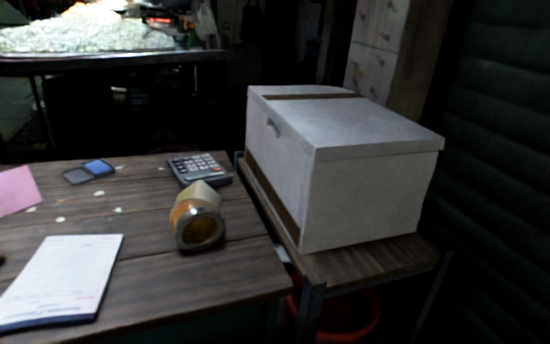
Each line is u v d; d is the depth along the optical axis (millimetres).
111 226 641
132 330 467
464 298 916
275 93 845
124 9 4200
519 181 751
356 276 626
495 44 767
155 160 900
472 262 880
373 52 934
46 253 549
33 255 555
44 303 465
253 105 862
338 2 4379
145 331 506
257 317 590
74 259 544
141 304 492
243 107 4034
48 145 2498
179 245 576
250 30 4020
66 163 840
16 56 1640
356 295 944
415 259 686
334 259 662
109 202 711
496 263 816
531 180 722
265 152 806
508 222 778
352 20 4568
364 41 966
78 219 652
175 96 3204
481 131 827
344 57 4325
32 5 8962
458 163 896
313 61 5208
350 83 1052
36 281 497
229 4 3907
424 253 705
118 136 2369
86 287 496
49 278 504
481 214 844
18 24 4148
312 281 604
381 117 742
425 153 667
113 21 2132
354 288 634
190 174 814
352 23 4588
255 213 724
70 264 533
